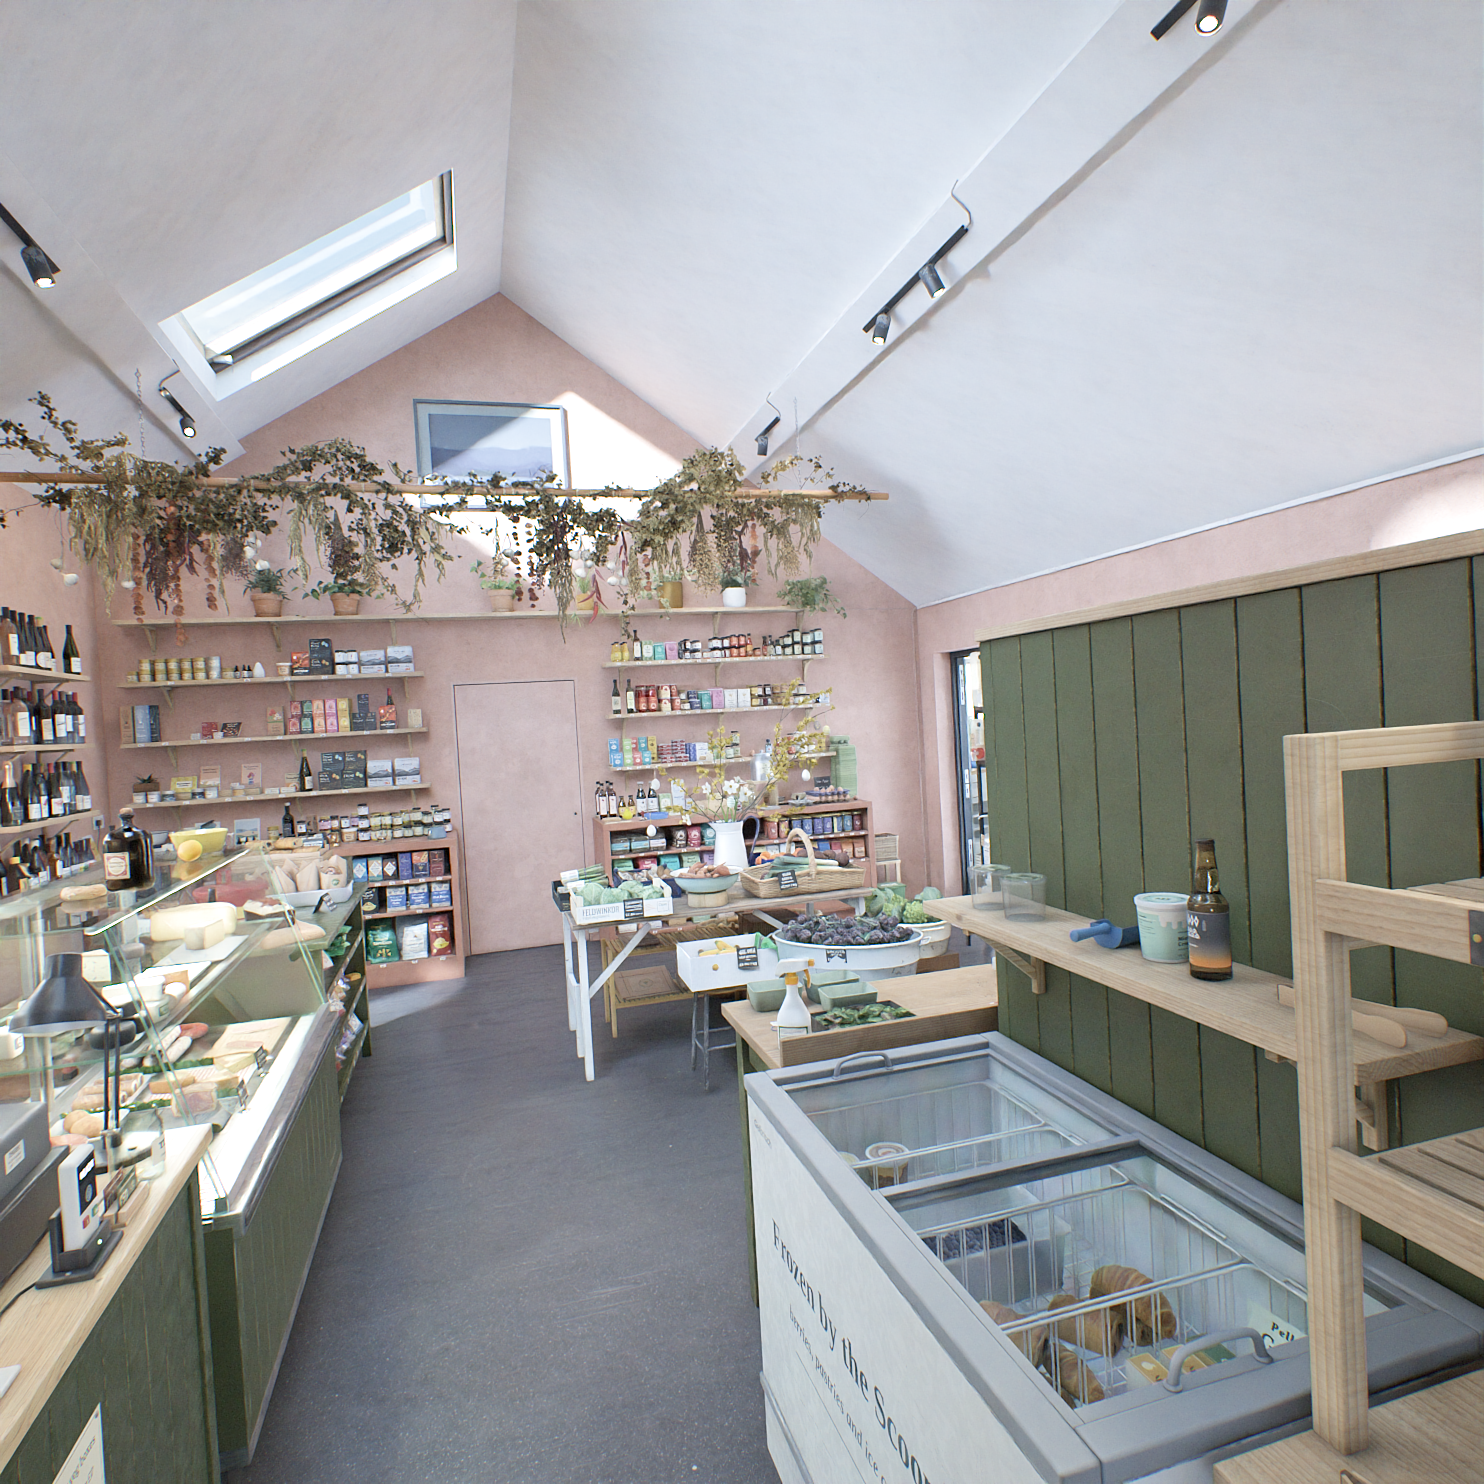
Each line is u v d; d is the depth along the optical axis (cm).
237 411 603.6
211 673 621.0
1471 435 347.2
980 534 620.2
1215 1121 159.5
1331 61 263.8
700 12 367.8
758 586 751.9
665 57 398.7
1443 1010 120.2
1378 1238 131.2
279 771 650.9
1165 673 164.4
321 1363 247.8
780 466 568.2
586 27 408.2
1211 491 455.1
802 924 443.2
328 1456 215.5
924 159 371.9
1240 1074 153.5
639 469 723.3
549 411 701.6
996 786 220.0
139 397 471.1
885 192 398.6
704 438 724.9
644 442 724.3
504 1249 297.1
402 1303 271.9
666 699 710.5
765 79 379.8
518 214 579.3
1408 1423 100.8
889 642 785.7
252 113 378.1
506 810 695.7
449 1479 206.9
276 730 632.8
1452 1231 83.5
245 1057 286.4
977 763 636.6
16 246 350.1
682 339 606.2
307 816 642.9
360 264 588.1
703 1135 370.2
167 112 350.7
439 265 612.6
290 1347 255.0
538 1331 255.8
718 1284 272.4
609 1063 454.4
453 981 620.2
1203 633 155.4
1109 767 180.5
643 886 453.1
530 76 457.5
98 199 368.1
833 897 464.9
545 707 703.6
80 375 464.0
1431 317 314.9
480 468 687.3
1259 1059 149.6
